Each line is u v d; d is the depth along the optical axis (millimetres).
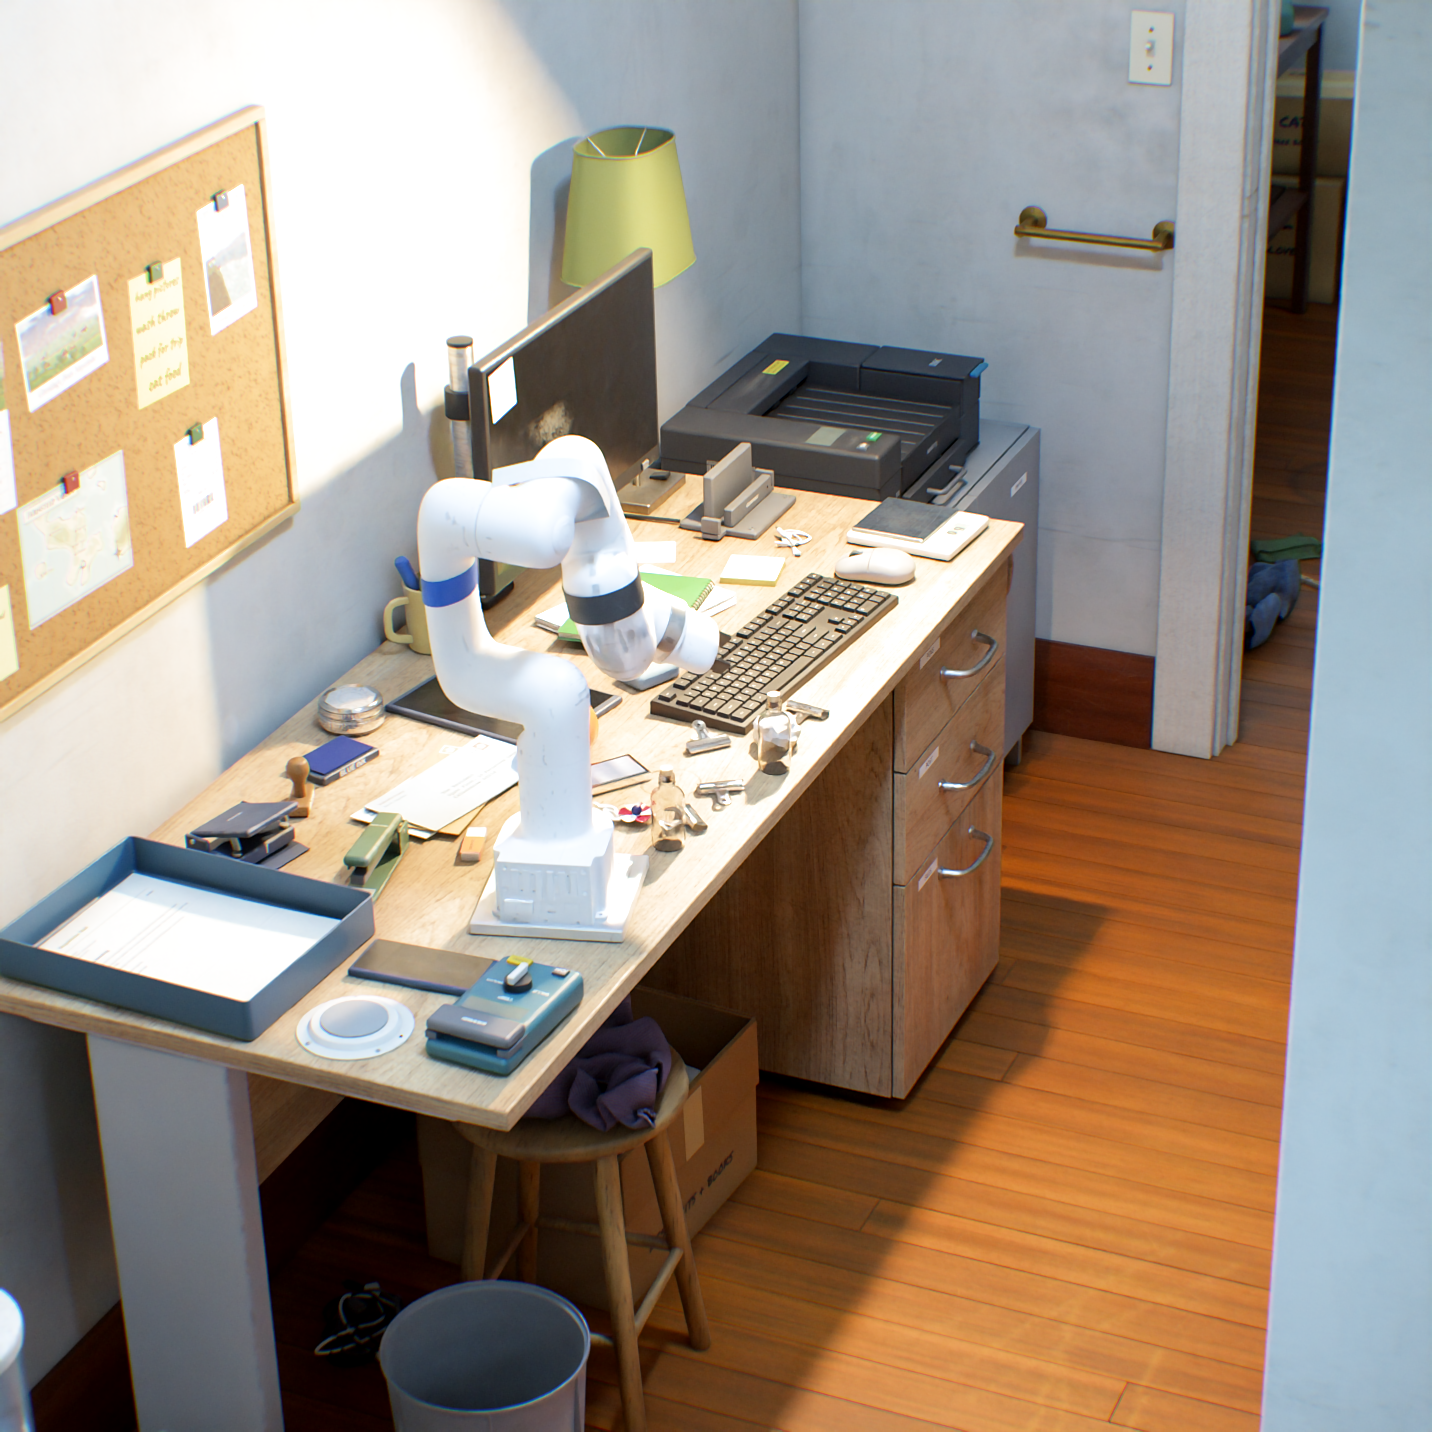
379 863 3573
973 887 4558
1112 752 5417
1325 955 2709
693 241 4889
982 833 4485
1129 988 4726
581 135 4463
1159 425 5177
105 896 3512
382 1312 4055
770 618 4108
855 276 5291
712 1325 4019
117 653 3580
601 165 4262
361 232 3934
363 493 4049
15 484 3320
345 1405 3894
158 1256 3488
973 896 4565
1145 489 5237
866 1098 4466
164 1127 3397
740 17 4914
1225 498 5169
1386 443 2488
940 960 4467
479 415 3818
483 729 3866
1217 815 5206
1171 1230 4178
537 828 3421
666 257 4330
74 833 3559
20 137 3252
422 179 4056
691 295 4916
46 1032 3573
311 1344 4004
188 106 3530
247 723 3874
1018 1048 4585
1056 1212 4221
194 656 3734
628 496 4507
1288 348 7194
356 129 3881
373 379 4024
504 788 3729
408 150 4010
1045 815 5220
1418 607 2536
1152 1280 4082
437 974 3347
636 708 3929
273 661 3908
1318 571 6077
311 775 3767
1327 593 2564
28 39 3237
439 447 4221
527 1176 3899
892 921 4299
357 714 3862
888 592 4225
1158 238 4984
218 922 3457
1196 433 5134
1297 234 7314
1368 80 2371
